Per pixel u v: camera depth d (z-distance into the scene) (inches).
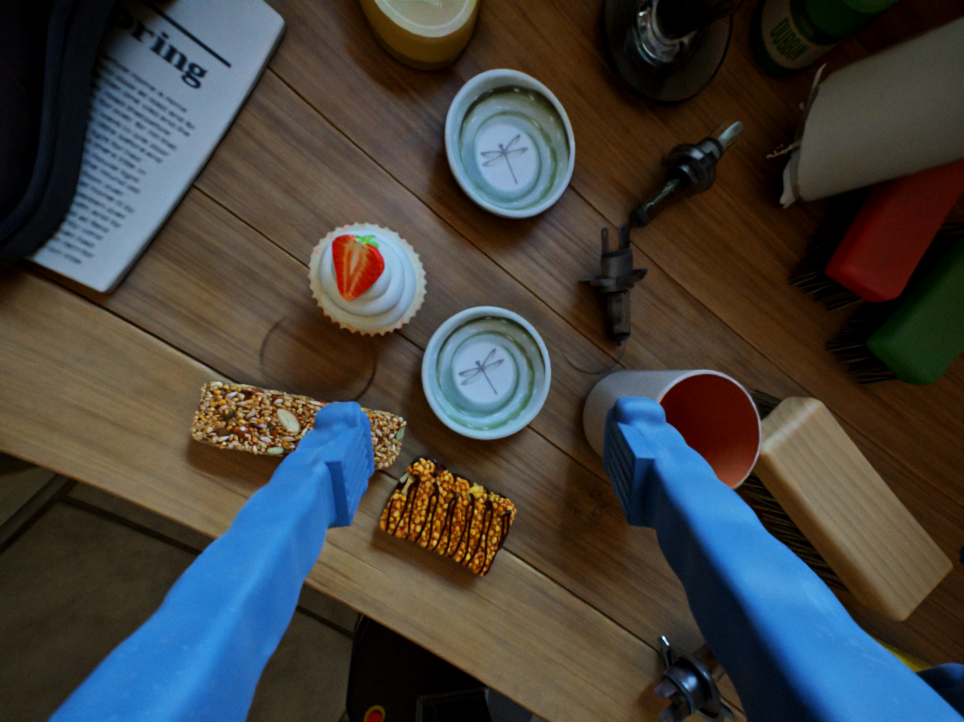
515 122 10.33
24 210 7.56
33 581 37.61
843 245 11.98
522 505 10.98
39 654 37.92
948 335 12.31
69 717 2.05
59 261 8.20
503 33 10.61
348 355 9.76
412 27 9.07
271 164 9.29
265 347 9.30
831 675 2.07
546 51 10.92
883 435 14.03
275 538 3.14
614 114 11.46
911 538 11.65
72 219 8.27
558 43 11.00
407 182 10.06
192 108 8.75
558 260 11.14
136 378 8.72
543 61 10.90
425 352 9.34
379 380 9.95
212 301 9.04
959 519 14.71
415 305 8.54
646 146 11.74
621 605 11.78
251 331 9.23
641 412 4.95
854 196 12.93
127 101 8.50
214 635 2.36
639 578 11.92
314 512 3.82
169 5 8.67
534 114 10.30
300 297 9.47
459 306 10.43
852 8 10.78
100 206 8.37
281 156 9.34
